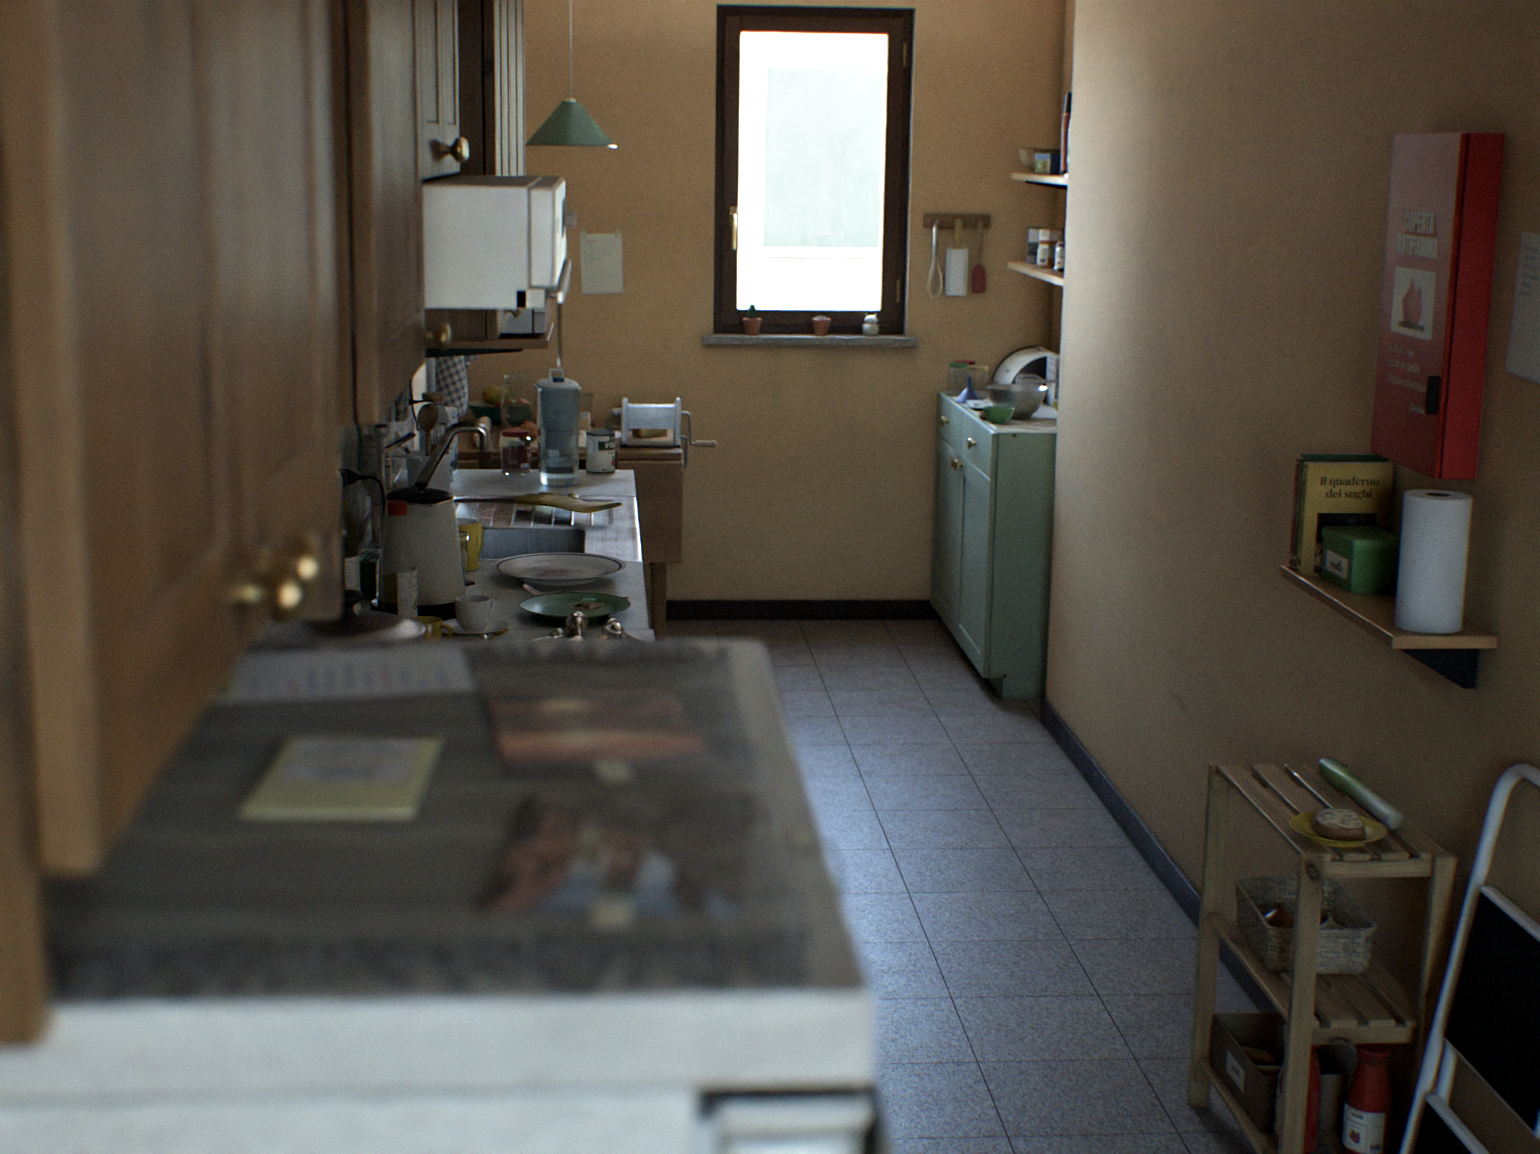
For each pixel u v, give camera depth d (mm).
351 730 1059
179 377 803
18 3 608
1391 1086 3638
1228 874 4583
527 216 2251
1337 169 3902
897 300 7626
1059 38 7445
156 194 762
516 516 4795
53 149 617
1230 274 4566
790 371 7612
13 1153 742
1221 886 3812
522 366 7534
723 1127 760
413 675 1162
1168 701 5067
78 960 772
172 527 790
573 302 7502
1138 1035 4207
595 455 5336
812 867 883
